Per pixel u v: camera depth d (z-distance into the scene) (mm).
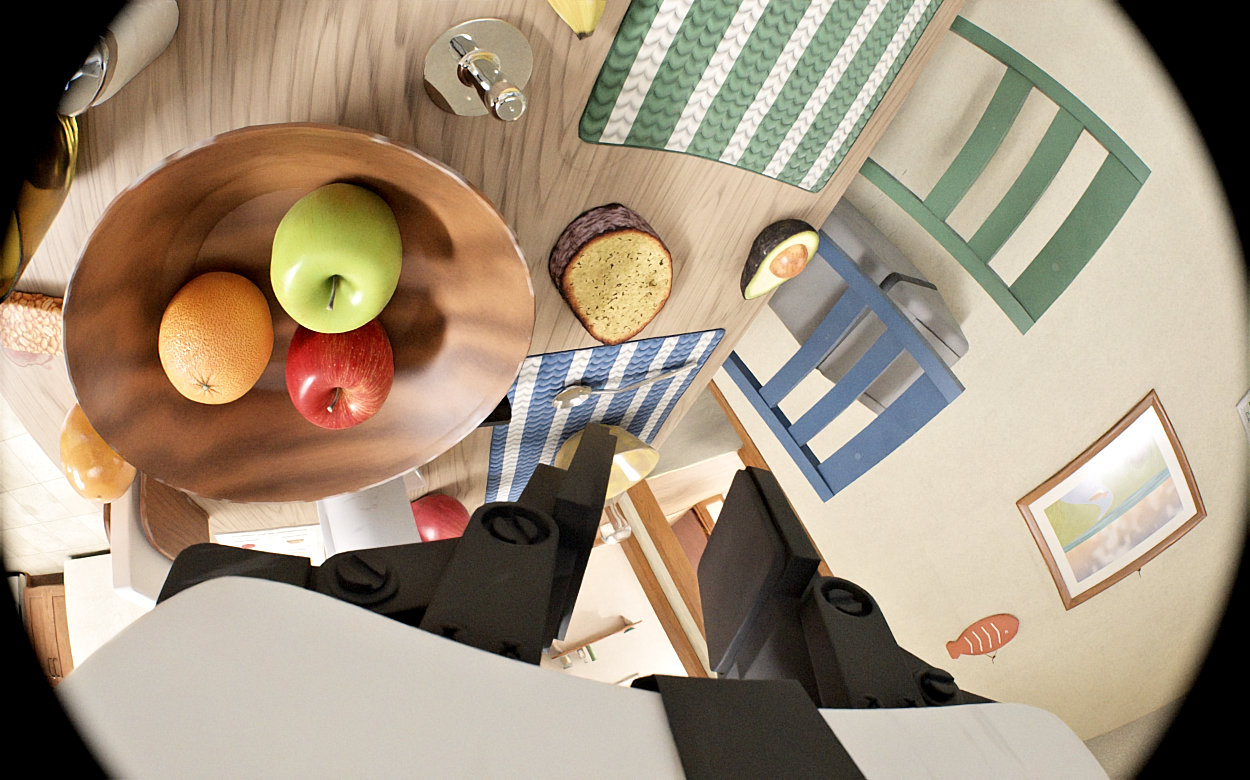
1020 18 666
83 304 99
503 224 194
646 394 590
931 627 1415
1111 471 810
